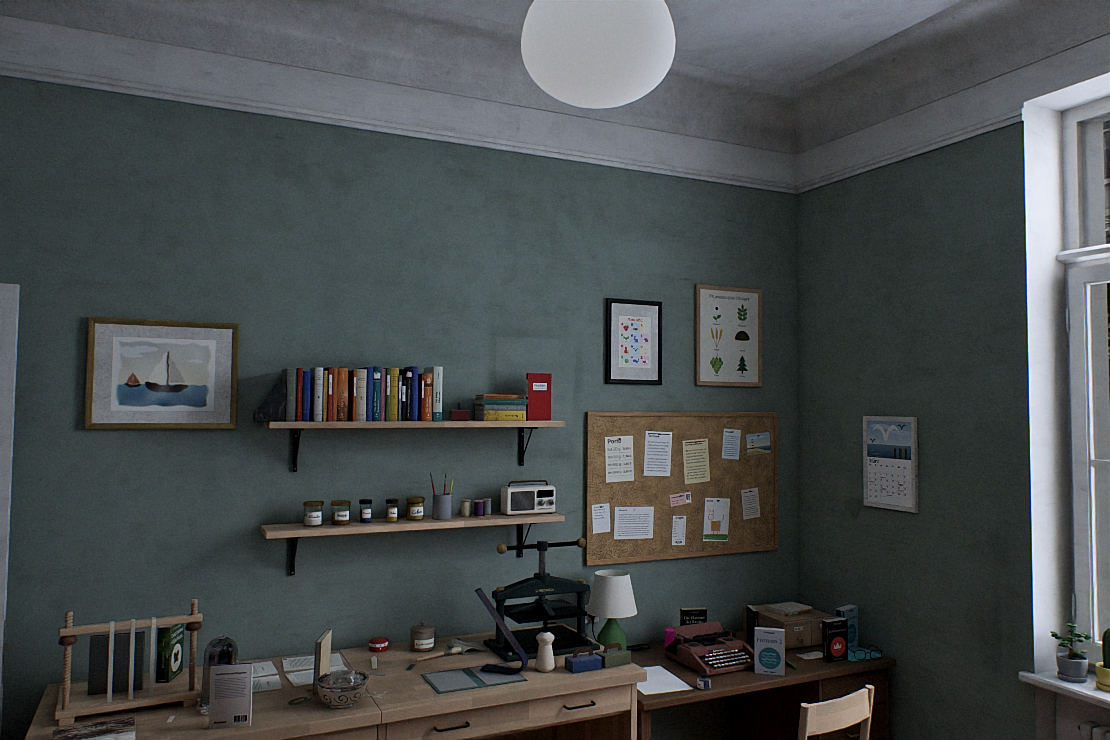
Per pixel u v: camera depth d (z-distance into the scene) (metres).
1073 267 3.281
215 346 3.127
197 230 3.130
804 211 4.353
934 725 3.532
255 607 3.164
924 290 3.645
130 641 2.601
